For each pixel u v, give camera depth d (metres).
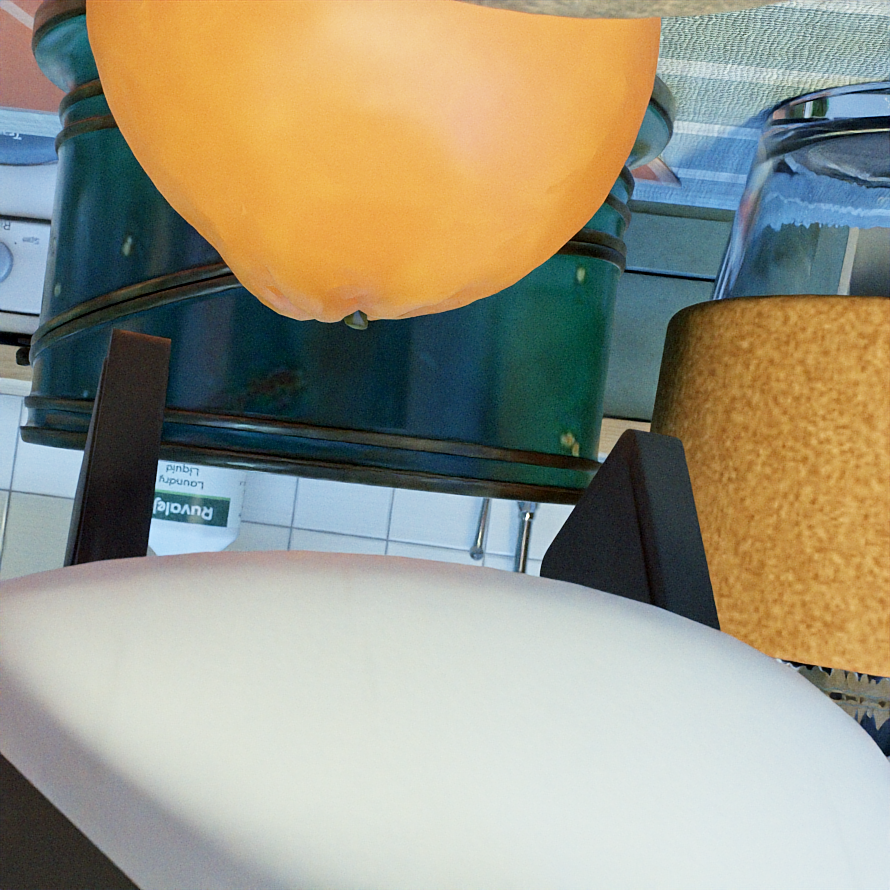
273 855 0.060
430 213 0.125
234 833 0.060
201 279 0.197
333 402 0.196
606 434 1.482
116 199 0.206
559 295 0.212
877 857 0.074
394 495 2.136
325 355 0.196
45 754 0.064
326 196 0.123
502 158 0.123
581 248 0.214
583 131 0.127
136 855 0.060
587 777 0.066
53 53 0.225
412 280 0.131
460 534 2.124
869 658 0.192
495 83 0.119
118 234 0.205
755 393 0.206
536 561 2.112
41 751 0.064
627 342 1.514
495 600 0.073
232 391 0.196
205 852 0.060
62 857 0.056
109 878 0.055
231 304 0.196
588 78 0.124
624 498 0.105
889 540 0.193
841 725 0.082
